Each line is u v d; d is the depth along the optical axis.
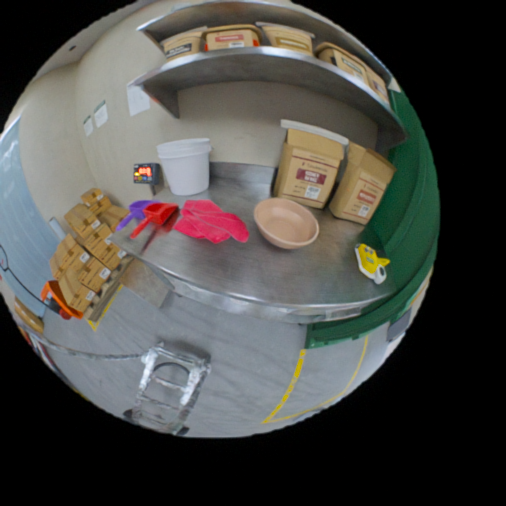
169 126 0.614
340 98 0.199
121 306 0.793
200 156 0.473
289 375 0.273
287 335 0.587
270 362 0.433
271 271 0.267
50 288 0.361
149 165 0.753
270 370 0.371
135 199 1.208
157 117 0.590
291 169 0.403
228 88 0.404
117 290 0.915
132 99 0.523
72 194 1.030
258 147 0.551
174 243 0.352
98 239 0.815
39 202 0.524
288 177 0.427
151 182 0.777
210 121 0.540
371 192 0.246
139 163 0.790
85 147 0.976
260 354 0.510
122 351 0.443
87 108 0.592
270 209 0.399
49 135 0.409
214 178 0.712
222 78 0.341
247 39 0.122
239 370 0.421
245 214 0.442
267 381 0.286
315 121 0.360
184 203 0.509
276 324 0.687
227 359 0.510
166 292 0.876
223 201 0.515
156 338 0.624
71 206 1.039
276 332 0.632
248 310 0.667
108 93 0.488
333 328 0.326
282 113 0.405
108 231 0.917
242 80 0.352
